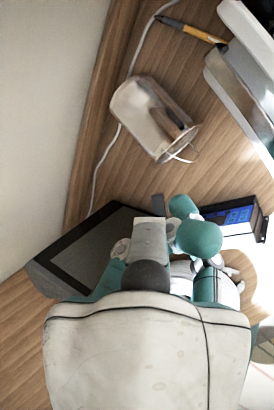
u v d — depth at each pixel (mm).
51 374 74
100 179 454
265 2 151
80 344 69
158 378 57
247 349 73
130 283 75
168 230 131
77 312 79
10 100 223
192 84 279
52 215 457
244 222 258
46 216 440
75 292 260
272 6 157
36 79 233
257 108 133
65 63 250
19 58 198
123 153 393
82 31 236
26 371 340
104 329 66
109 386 57
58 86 266
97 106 336
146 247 92
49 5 181
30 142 288
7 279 440
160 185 382
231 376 68
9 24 165
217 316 77
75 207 492
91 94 312
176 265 403
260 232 274
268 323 1344
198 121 299
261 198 298
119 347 61
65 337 74
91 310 76
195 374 62
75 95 301
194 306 78
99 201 486
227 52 149
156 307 67
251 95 131
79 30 231
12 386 314
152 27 267
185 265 392
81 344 69
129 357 59
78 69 273
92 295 129
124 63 314
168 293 74
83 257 310
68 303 84
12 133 254
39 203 393
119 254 141
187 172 344
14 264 440
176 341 64
